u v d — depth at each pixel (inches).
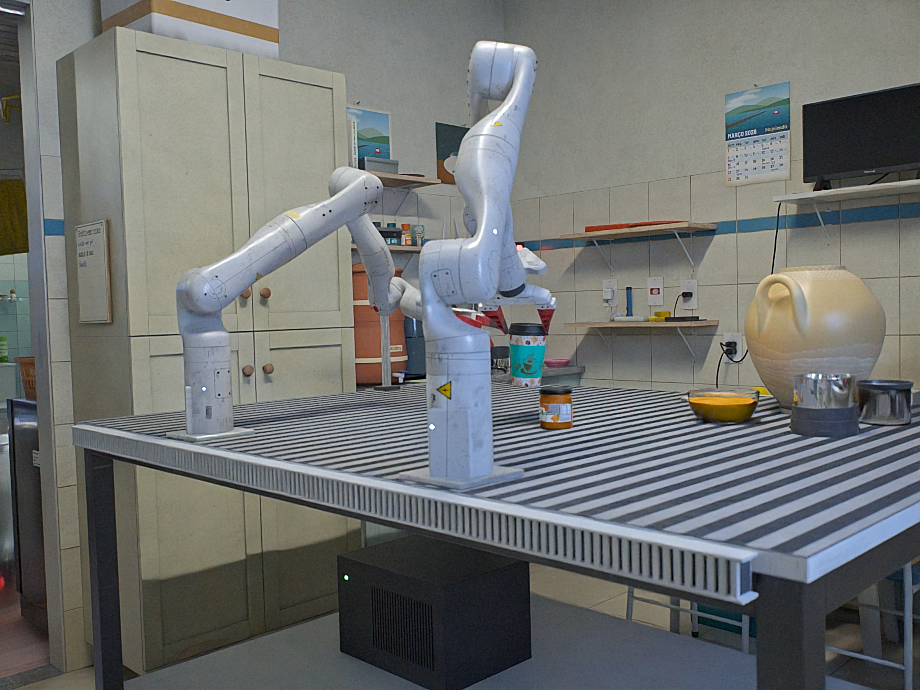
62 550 109.32
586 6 151.96
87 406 106.68
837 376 62.77
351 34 140.28
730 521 37.48
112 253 99.24
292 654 90.02
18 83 232.42
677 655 87.01
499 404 85.93
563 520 38.96
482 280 46.38
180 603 102.14
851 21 120.58
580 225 155.20
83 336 106.45
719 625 118.51
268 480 55.80
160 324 99.61
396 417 77.70
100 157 100.18
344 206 73.91
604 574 38.96
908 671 81.83
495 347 148.03
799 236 127.22
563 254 158.26
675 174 141.30
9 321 303.70
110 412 101.94
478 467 47.38
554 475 48.84
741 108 132.41
